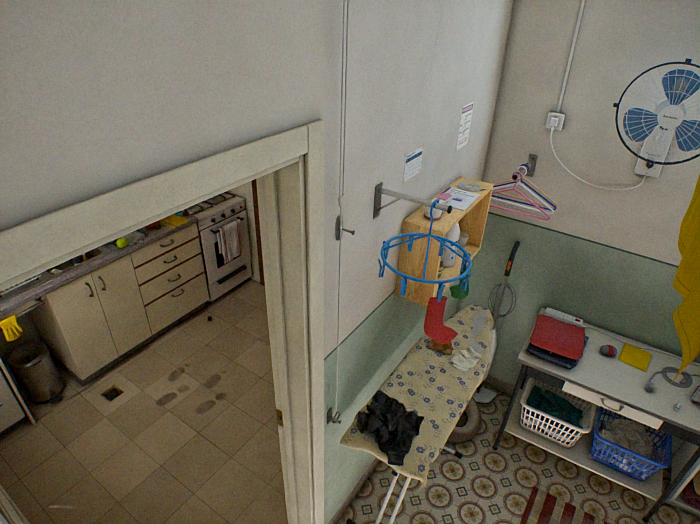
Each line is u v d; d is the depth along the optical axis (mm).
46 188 598
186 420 2848
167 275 3336
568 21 1946
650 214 2102
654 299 2260
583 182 2225
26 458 2536
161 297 3352
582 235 2344
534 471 2575
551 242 2462
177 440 2715
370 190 1422
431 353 2177
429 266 1751
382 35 1189
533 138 2275
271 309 1400
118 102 647
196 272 3583
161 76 692
